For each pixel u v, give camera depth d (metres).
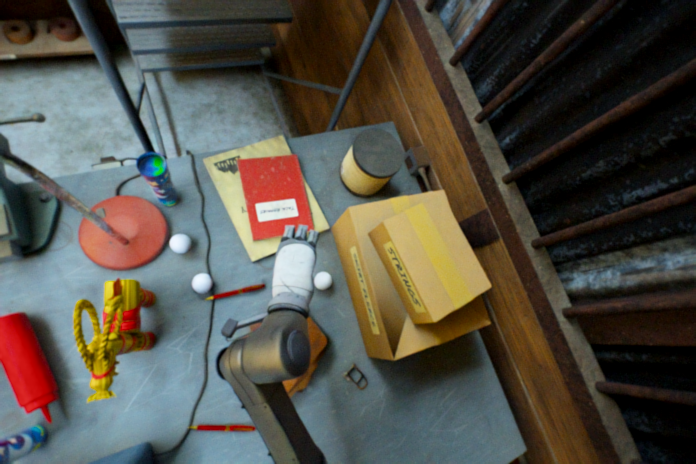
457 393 0.902
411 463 0.821
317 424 0.781
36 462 0.623
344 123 1.460
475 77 0.898
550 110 0.725
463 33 0.876
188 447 0.697
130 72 1.827
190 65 1.669
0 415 0.625
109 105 1.750
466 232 0.946
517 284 0.838
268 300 0.820
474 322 0.791
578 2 0.632
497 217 0.834
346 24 1.231
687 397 0.587
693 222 0.563
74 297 0.706
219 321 0.776
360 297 0.816
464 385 0.914
